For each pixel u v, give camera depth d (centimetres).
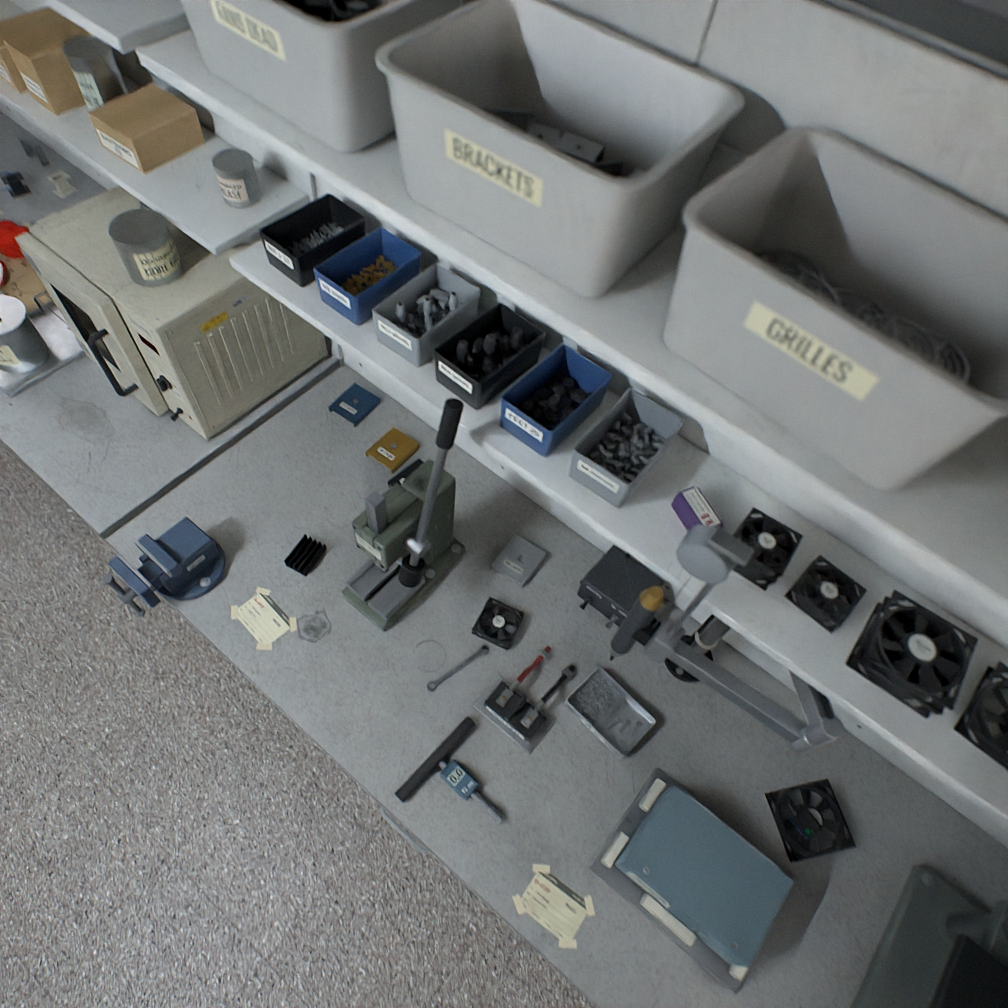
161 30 95.4
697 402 67.6
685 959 114.0
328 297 116.9
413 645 137.5
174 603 137.4
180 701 214.6
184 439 157.3
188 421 155.2
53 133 137.8
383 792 123.1
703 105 71.8
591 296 73.2
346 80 74.6
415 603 142.1
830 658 94.1
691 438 110.5
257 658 133.3
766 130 73.4
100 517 145.5
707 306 62.9
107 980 177.2
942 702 86.9
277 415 163.1
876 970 113.1
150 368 146.2
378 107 80.6
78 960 178.8
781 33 66.6
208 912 186.8
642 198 63.4
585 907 116.5
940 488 64.8
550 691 131.5
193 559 134.2
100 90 133.7
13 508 242.9
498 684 134.4
